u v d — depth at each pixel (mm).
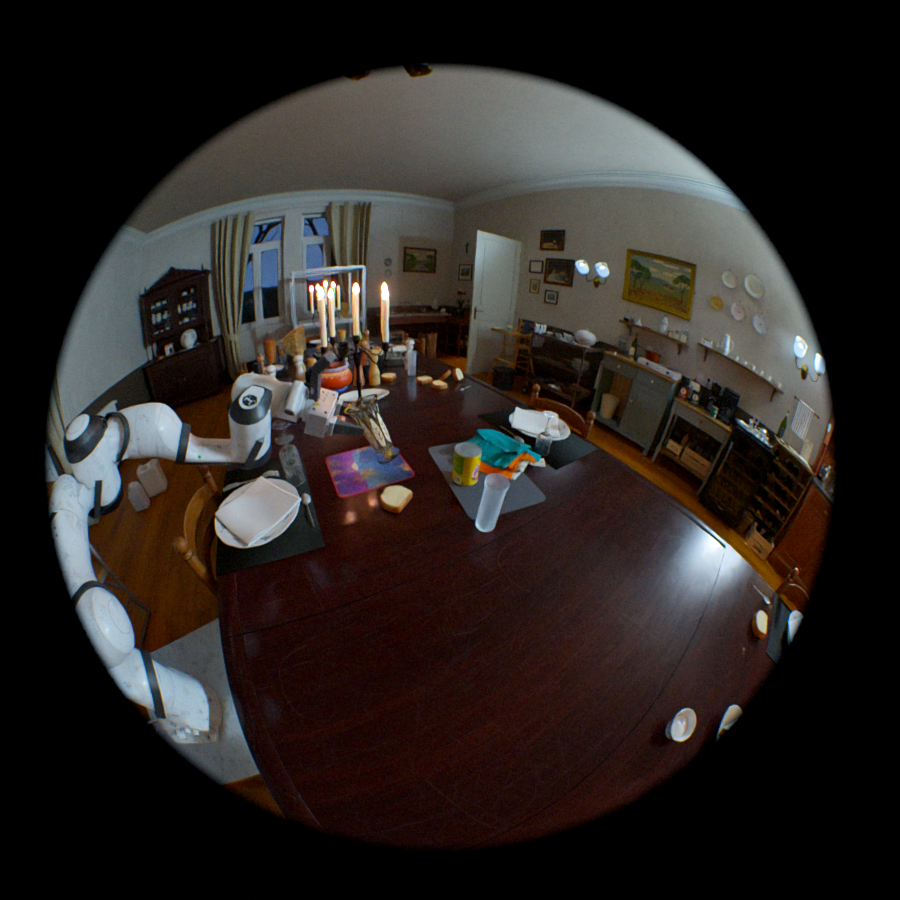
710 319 1582
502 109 878
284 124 748
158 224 1309
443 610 487
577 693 324
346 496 742
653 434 2331
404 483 806
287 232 3080
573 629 440
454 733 282
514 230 3325
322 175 2229
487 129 1289
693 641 341
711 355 1724
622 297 2412
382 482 802
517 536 654
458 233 4400
